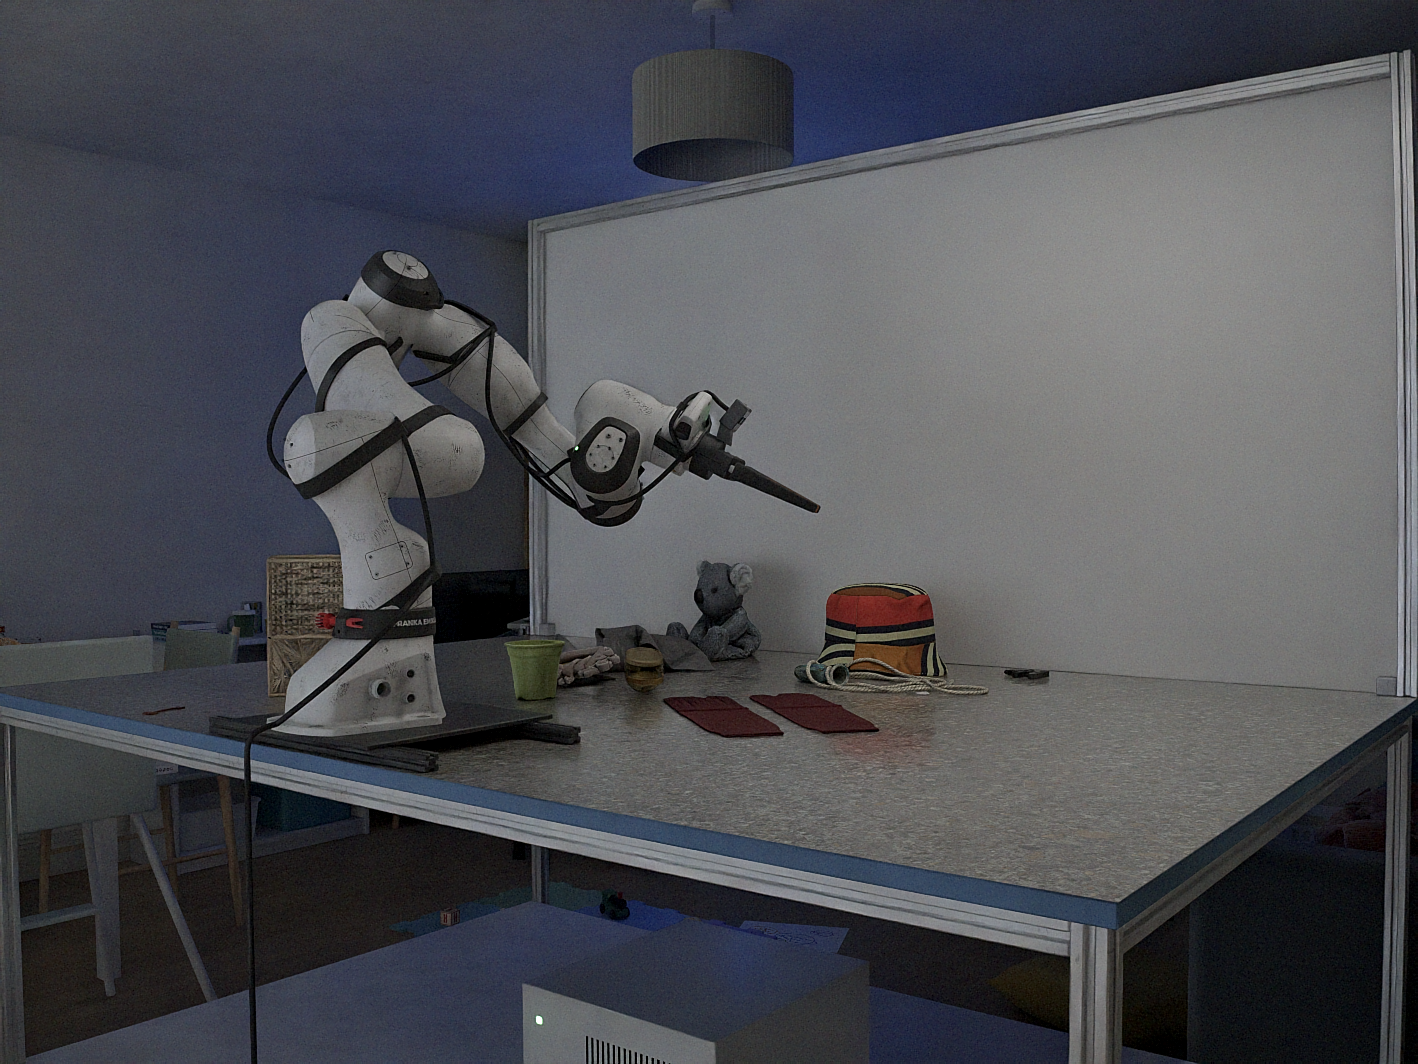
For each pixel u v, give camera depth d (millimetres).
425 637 1624
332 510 1586
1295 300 2056
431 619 1630
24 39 3170
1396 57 1929
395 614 1590
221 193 4561
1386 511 1976
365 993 2470
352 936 3511
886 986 3126
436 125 3970
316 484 1556
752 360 2724
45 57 3302
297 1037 2253
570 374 3049
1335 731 1638
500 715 1659
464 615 5177
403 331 1850
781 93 2937
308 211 4843
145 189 4339
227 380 4586
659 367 2881
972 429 2413
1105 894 946
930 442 2468
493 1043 2235
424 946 2749
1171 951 3343
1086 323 2275
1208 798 1262
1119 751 1522
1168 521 2189
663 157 3190
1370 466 1990
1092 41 3265
